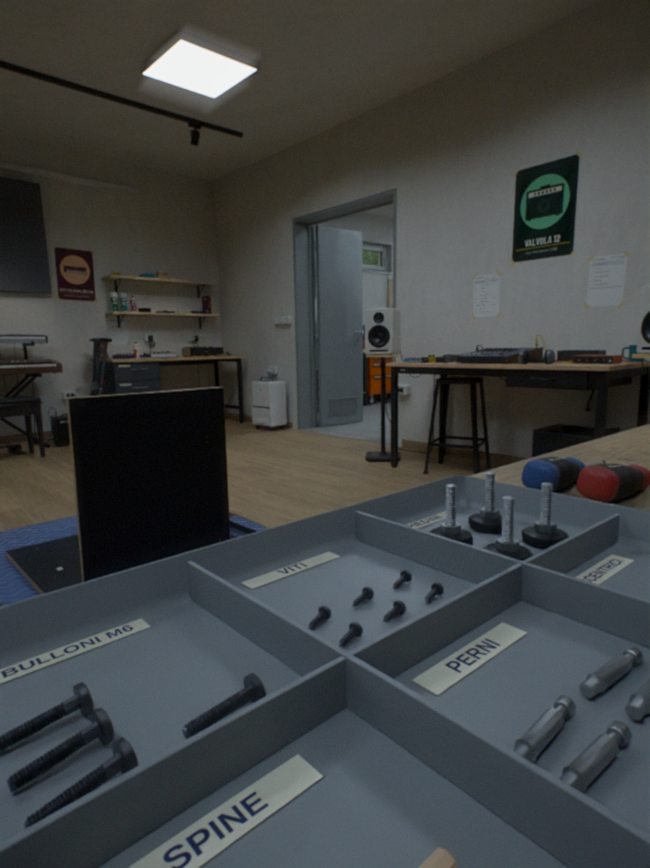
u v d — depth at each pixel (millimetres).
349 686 227
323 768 199
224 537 2100
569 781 184
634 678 249
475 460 3630
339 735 215
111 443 1777
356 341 6185
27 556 2360
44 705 238
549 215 3622
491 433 4121
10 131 5047
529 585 316
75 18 3349
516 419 3956
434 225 4289
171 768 177
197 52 3632
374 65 3915
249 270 6195
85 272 5692
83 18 3348
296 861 165
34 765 196
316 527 398
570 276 3565
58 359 5607
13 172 5203
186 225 6359
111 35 3520
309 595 332
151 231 6099
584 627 292
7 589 2107
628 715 222
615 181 3317
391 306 8730
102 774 189
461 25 3468
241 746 195
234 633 290
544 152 3606
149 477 1874
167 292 6289
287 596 331
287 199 5562
